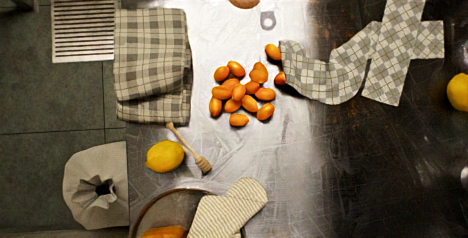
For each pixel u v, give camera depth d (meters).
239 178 0.618
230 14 0.633
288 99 0.625
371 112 0.624
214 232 0.572
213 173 0.618
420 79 0.627
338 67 0.606
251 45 0.630
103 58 1.484
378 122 0.623
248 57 0.629
